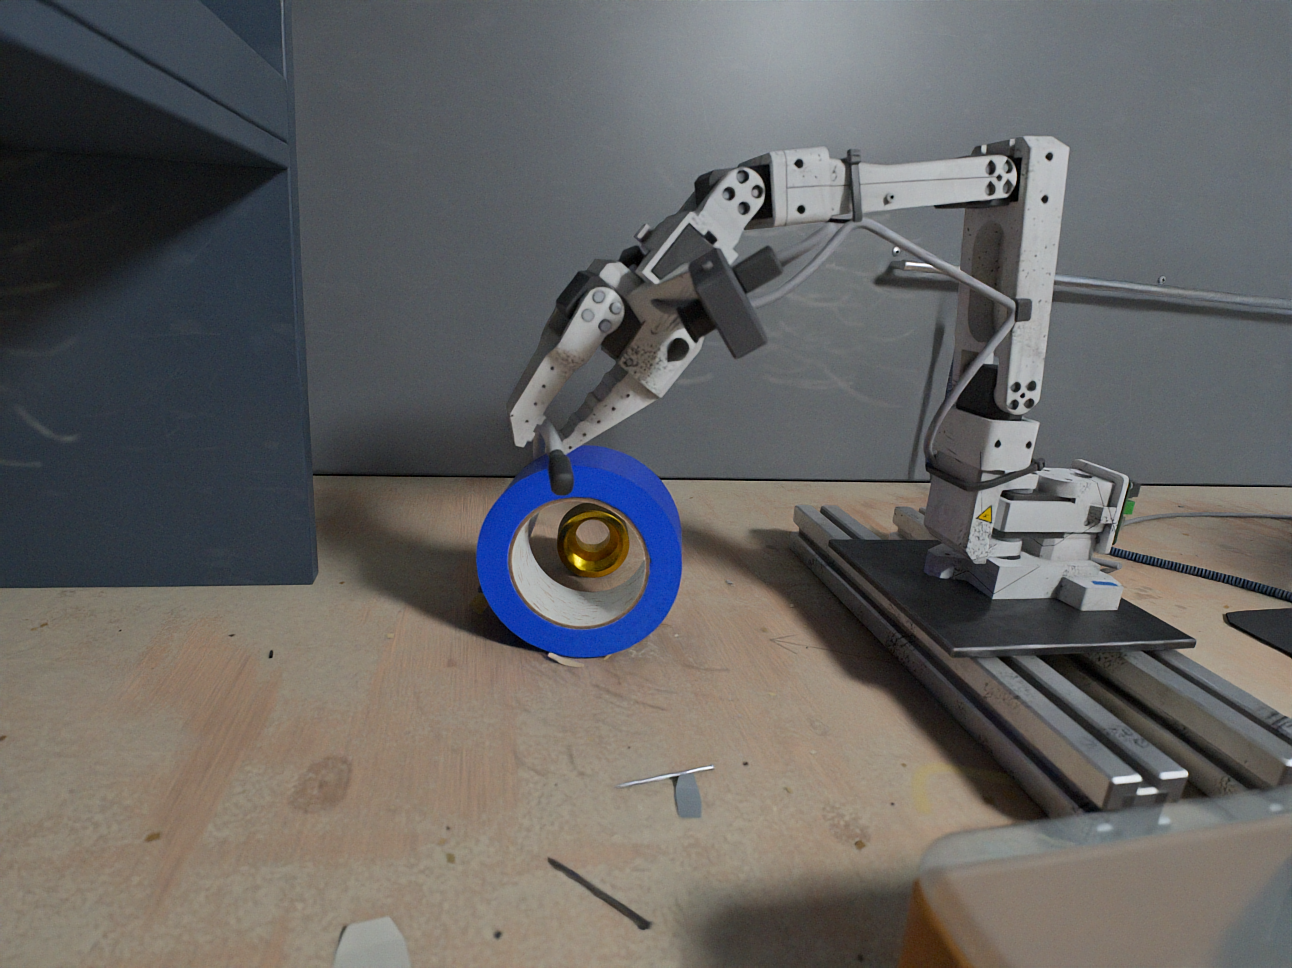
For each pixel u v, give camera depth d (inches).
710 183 13.57
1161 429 37.03
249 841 10.93
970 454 16.37
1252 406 37.88
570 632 16.73
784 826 12.15
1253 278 35.48
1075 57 30.25
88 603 17.52
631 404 14.81
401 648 16.75
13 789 11.46
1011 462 16.07
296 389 17.93
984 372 16.20
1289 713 16.61
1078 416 35.69
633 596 16.69
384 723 14.02
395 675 15.64
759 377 31.61
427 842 11.23
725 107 28.01
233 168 16.23
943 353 33.11
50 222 15.77
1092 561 17.90
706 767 13.31
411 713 14.39
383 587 19.70
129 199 15.97
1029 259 14.74
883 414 33.40
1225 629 20.96
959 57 29.27
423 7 24.95
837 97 28.76
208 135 11.81
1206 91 31.96
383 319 27.75
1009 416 16.29
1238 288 35.47
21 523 17.48
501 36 25.72
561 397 30.08
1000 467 16.05
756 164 13.98
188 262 16.60
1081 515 17.35
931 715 15.68
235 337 17.28
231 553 18.78
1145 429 36.81
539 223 27.89
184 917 9.55
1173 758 14.23
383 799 12.05
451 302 28.09
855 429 33.33
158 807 11.41
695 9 26.75
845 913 10.49
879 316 31.92
